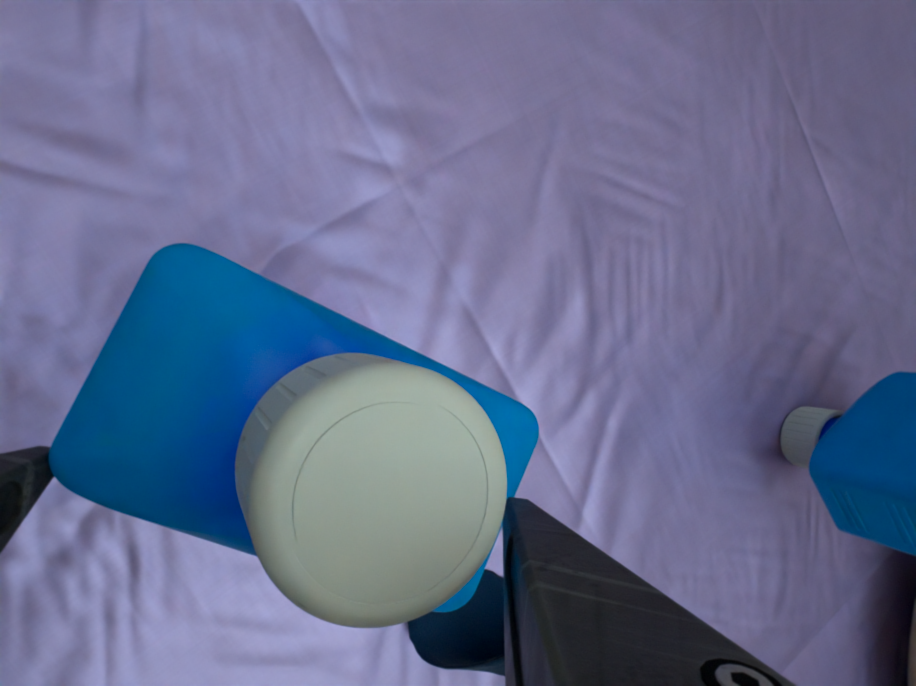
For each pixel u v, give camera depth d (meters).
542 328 0.283
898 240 0.373
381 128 0.253
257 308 0.100
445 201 0.264
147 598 0.225
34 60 0.208
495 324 0.274
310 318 0.102
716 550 0.326
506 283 0.276
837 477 0.280
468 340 0.269
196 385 0.097
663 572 0.313
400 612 0.077
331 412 0.073
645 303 0.304
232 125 0.231
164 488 0.095
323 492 0.073
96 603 0.219
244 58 0.232
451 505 0.079
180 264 0.100
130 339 0.098
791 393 0.343
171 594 0.228
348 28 0.246
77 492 0.096
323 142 0.244
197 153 0.227
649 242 0.304
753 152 0.328
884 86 0.365
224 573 0.234
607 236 0.295
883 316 0.370
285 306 0.101
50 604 0.213
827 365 0.353
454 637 0.266
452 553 0.079
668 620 0.071
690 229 0.314
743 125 0.325
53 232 0.211
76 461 0.095
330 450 0.073
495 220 0.273
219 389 0.097
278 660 0.243
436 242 0.263
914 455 0.264
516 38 0.274
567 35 0.284
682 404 0.315
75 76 0.212
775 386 0.339
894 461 0.267
